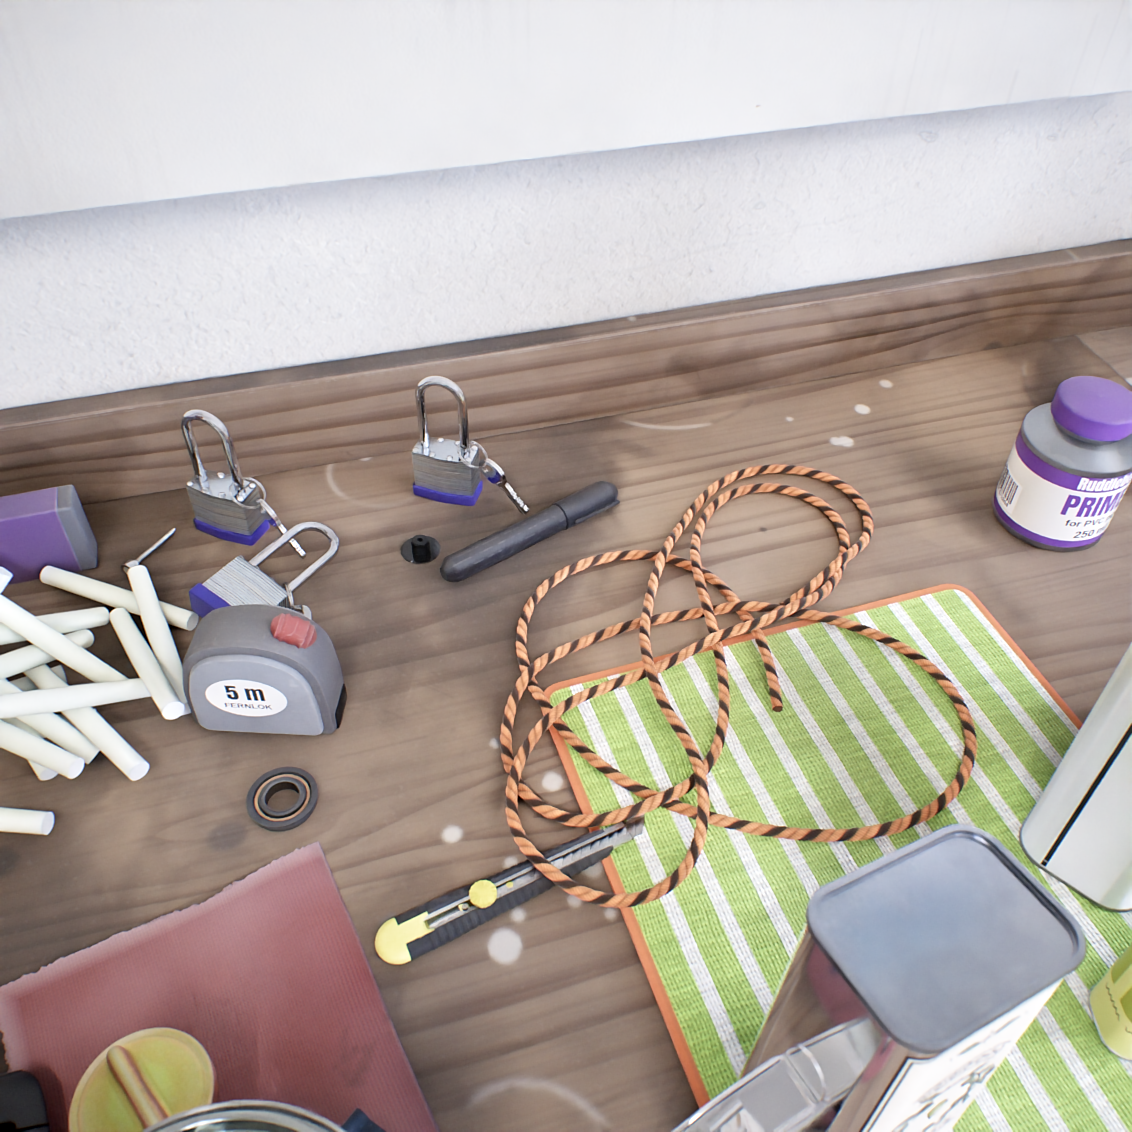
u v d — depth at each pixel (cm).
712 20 57.7
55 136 52.1
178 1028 45.0
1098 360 82.4
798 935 48.2
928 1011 30.0
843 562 64.5
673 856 50.9
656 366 74.3
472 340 70.5
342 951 47.6
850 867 50.7
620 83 58.6
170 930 48.0
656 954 47.5
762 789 53.7
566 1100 43.5
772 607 61.7
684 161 66.7
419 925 47.8
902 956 31.3
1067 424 62.6
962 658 60.1
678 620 62.2
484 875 50.5
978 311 79.8
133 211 59.0
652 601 62.0
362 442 71.3
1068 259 79.4
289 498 69.4
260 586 60.5
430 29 53.8
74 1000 45.7
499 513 68.7
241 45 51.7
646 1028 45.6
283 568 64.8
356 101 55.1
